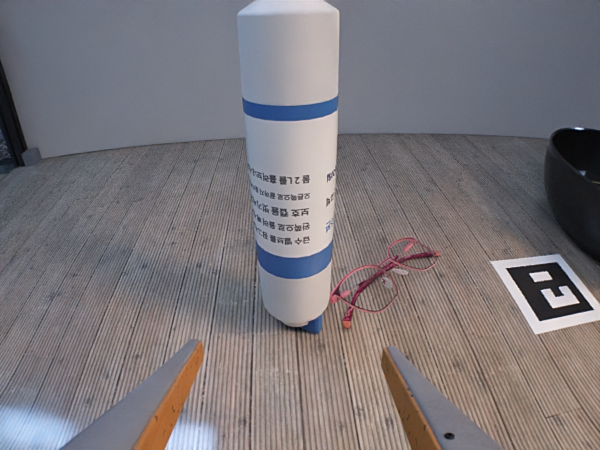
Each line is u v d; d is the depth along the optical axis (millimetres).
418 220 405
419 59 563
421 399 89
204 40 528
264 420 216
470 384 229
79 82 541
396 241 348
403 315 289
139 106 580
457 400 220
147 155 582
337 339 272
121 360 251
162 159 564
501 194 454
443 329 274
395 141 606
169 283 326
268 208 202
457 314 286
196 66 551
